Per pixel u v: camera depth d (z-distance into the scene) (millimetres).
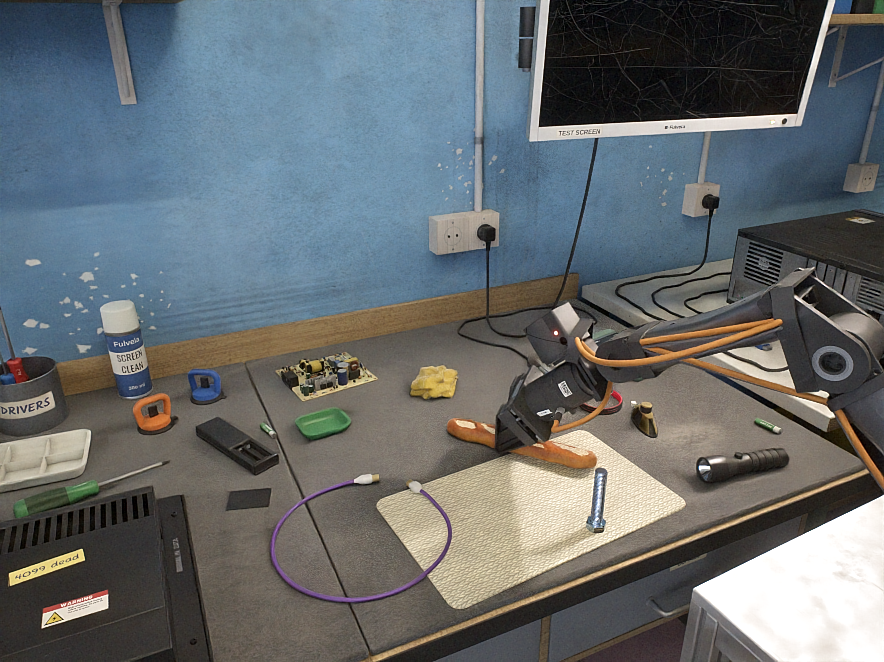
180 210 1234
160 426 1119
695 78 1078
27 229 1143
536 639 906
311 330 1402
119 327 1164
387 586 808
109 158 1156
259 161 1261
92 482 957
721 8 1034
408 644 747
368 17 1248
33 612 691
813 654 717
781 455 1004
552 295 1634
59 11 1053
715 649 800
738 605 778
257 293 1351
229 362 1352
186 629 726
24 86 1069
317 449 1072
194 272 1285
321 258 1381
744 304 734
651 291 1639
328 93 1268
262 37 1186
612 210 1649
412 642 749
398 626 754
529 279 1620
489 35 1358
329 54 1243
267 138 1252
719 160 1735
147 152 1177
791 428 1117
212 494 971
